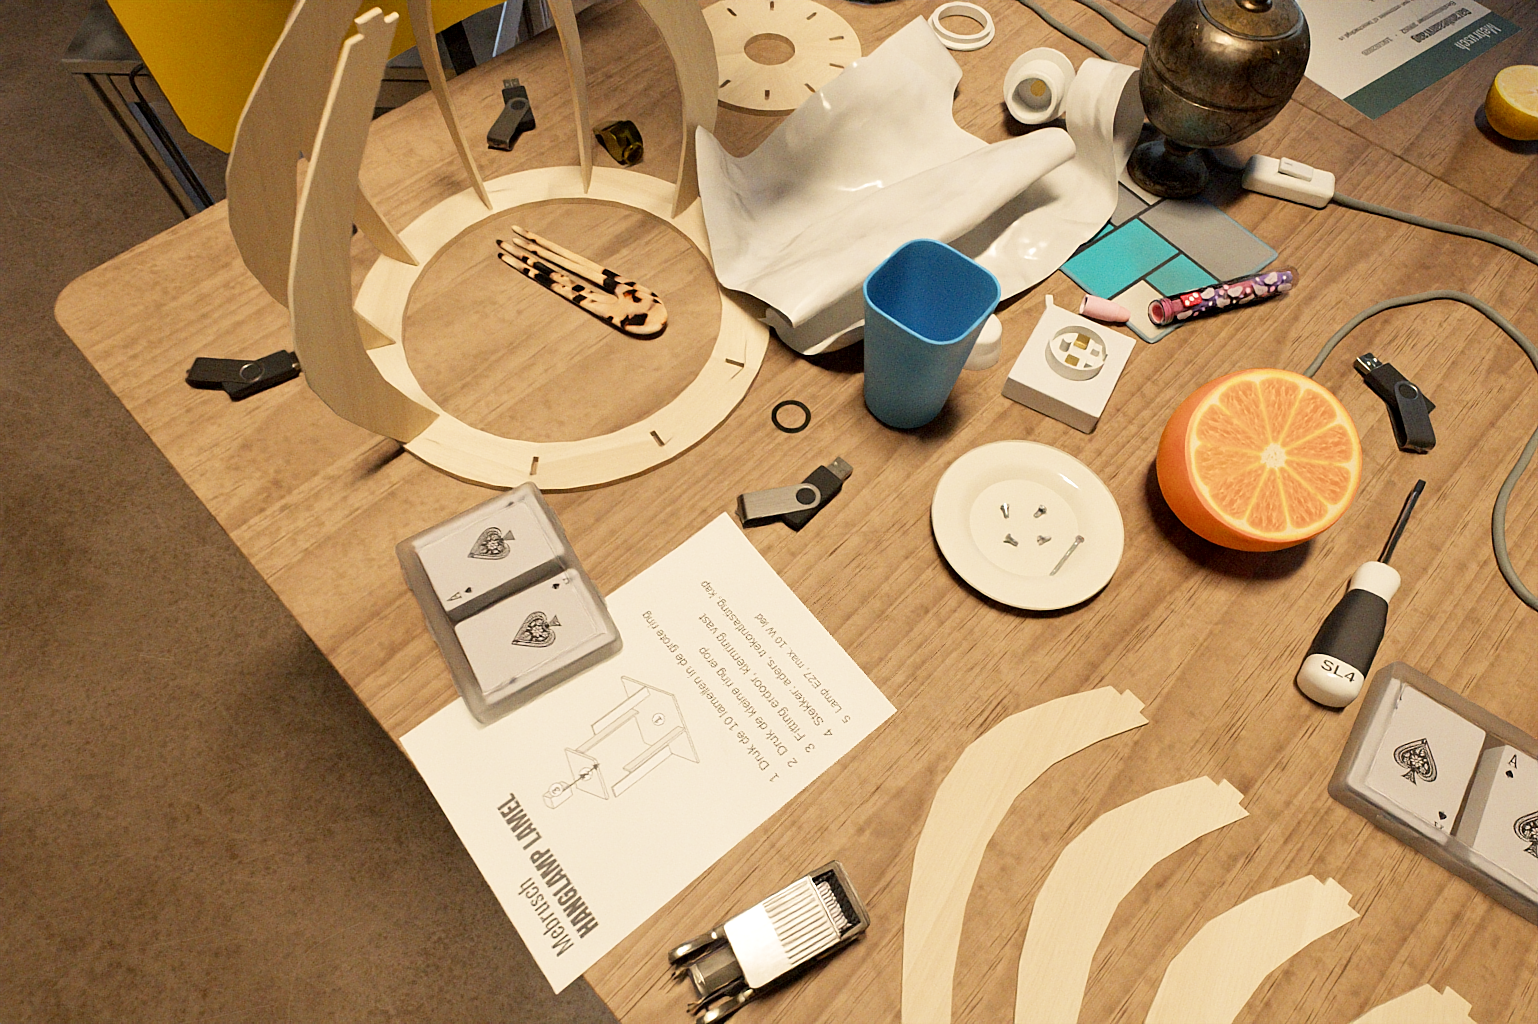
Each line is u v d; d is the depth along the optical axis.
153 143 1.086
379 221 0.572
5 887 1.102
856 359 0.580
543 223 0.629
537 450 0.533
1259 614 0.502
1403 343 0.599
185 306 0.585
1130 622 0.498
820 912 0.386
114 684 1.226
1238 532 0.468
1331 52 0.745
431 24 0.511
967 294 0.503
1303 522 0.468
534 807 0.442
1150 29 0.754
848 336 0.538
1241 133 0.585
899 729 0.466
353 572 0.499
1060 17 0.758
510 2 1.079
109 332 0.574
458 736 0.457
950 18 0.753
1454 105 0.717
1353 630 0.472
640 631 0.487
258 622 1.274
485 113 0.682
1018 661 0.485
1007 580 0.495
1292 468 0.472
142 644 1.254
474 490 0.526
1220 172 0.673
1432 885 0.437
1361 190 0.668
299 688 1.230
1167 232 0.639
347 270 0.426
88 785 1.162
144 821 1.143
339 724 1.208
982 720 0.469
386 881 1.118
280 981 1.063
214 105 0.777
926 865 0.432
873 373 0.518
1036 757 0.458
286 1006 1.051
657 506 0.524
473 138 0.668
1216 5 0.555
